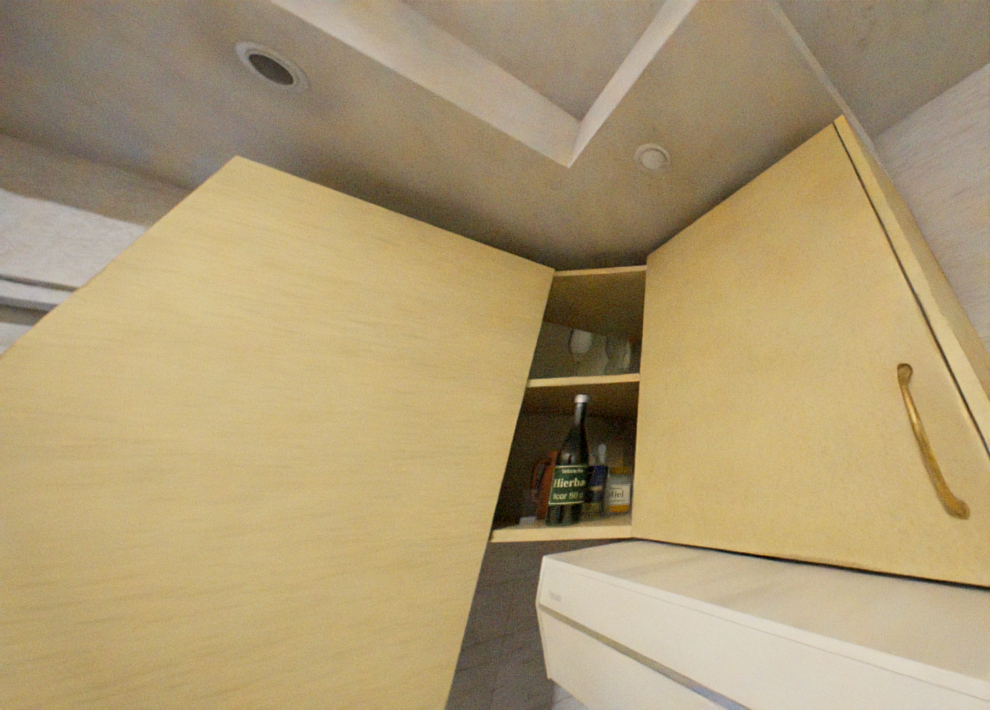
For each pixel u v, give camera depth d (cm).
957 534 29.7
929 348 36.4
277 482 47.3
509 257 85.8
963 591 28.4
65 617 34.9
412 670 48.5
